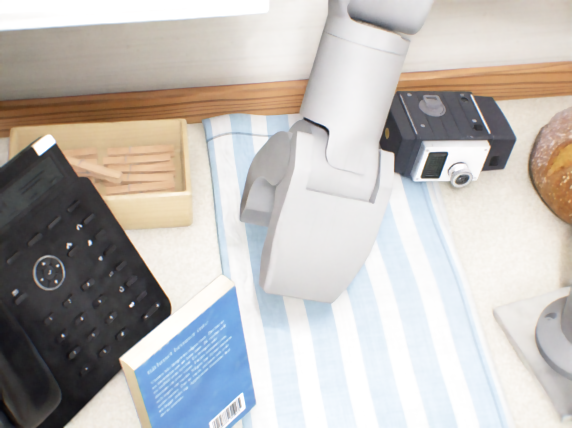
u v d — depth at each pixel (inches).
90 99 51.13
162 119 50.10
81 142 50.25
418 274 46.92
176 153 51.11
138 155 50.11
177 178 50.03
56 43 49.25
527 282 47.01
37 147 41.24
